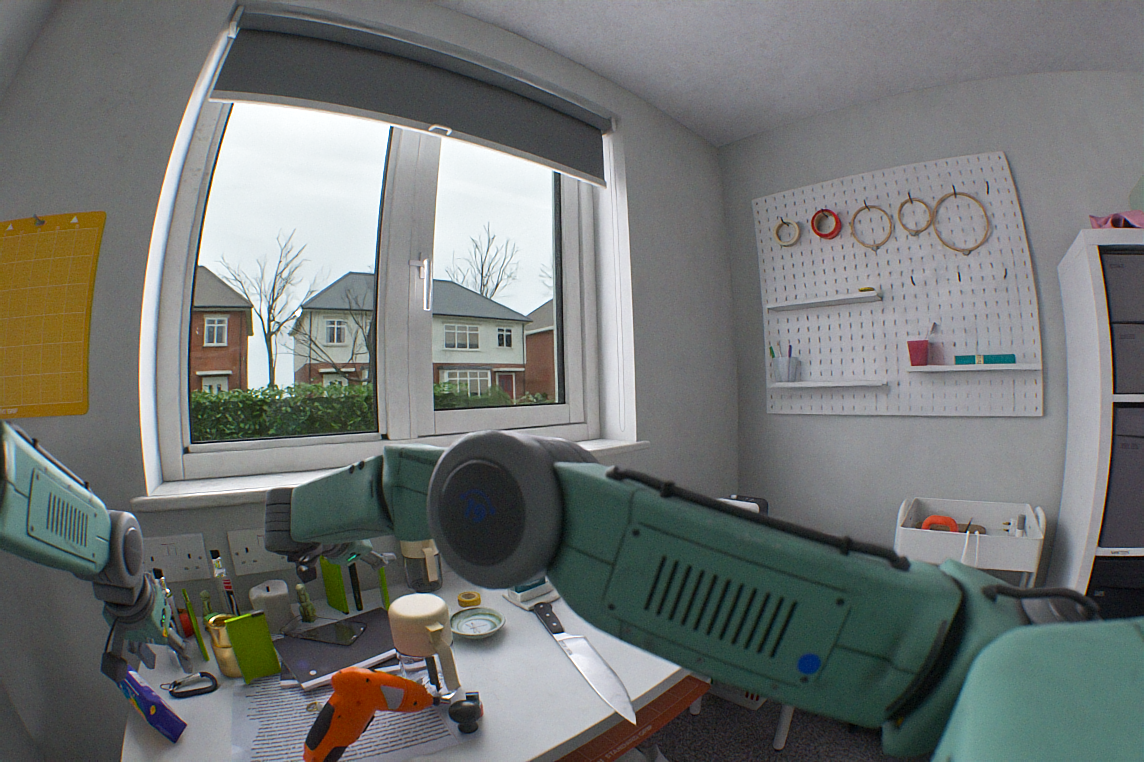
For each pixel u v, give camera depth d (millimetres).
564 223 1324
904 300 1172
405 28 763
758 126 1469
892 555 180
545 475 244
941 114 963
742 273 1649
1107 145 501
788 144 1430
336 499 343
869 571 172
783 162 1459
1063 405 791
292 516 379
